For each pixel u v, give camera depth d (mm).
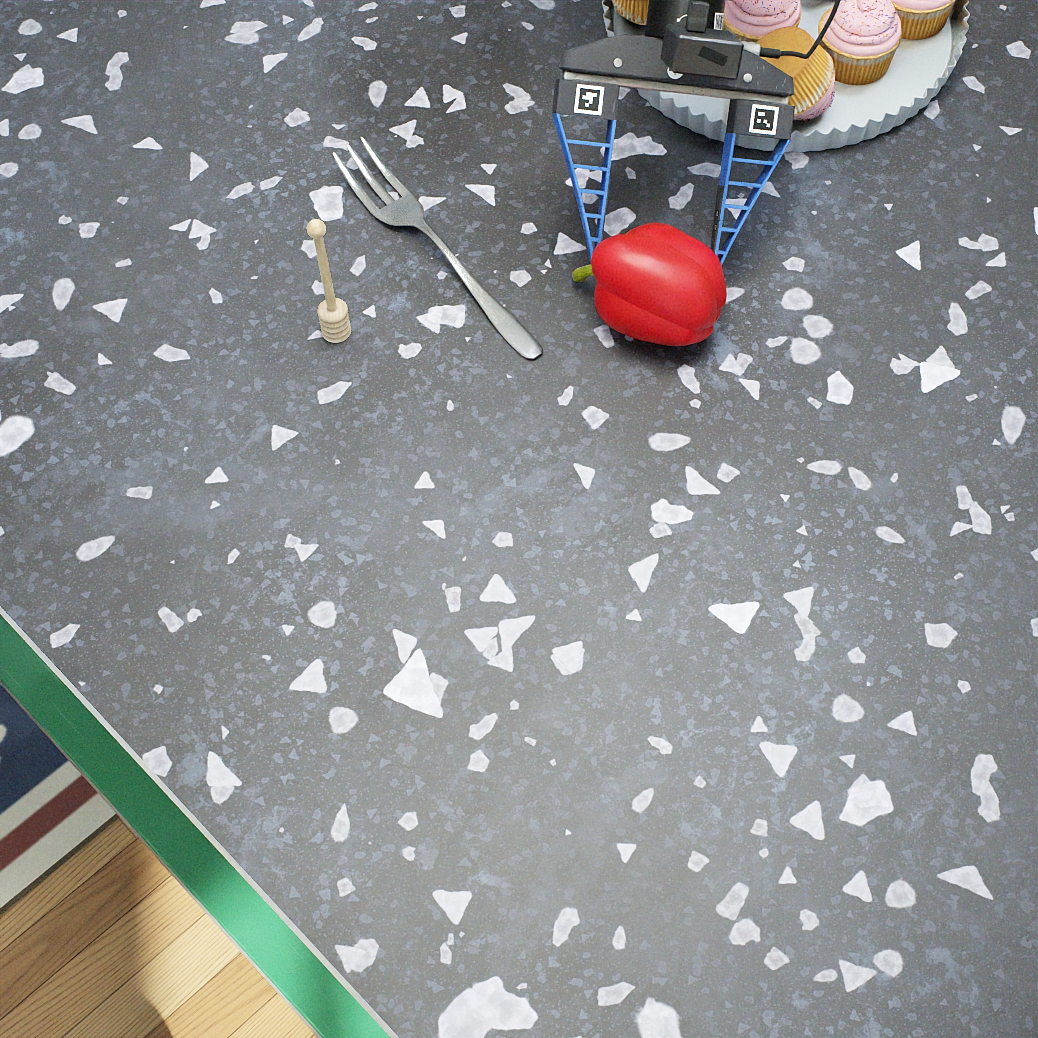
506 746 975
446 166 1218
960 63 1262
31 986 1654
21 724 1800
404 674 1001
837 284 1152
